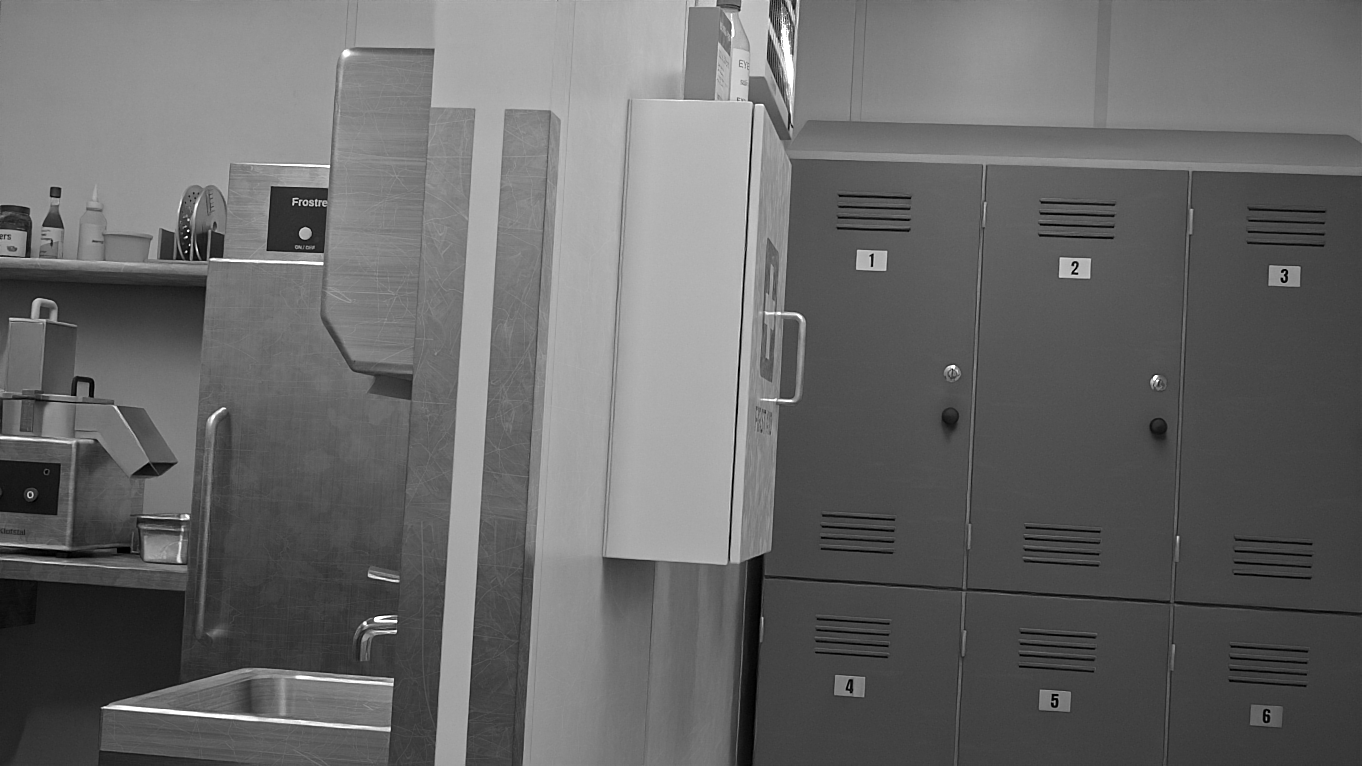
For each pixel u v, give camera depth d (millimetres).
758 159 2079
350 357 1800
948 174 3504
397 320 1794
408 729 1691
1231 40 3910
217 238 4016
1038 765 3417
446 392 1703
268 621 3343
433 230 1714
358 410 3339
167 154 4267
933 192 3506
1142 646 3400
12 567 3573
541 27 1710
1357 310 3375
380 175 1805
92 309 4274
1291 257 3398
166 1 4289
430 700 1689
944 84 3999
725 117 2086
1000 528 3452
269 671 2236
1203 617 3386
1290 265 3397
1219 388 3405
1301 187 3402
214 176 4246
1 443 3711
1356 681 3338
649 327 2085
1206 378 3409
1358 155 3555
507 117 1709
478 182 1711
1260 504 3382
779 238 2347
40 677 4242
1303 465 3374
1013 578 3443
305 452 3350
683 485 2069
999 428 3462
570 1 1770
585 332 1923
